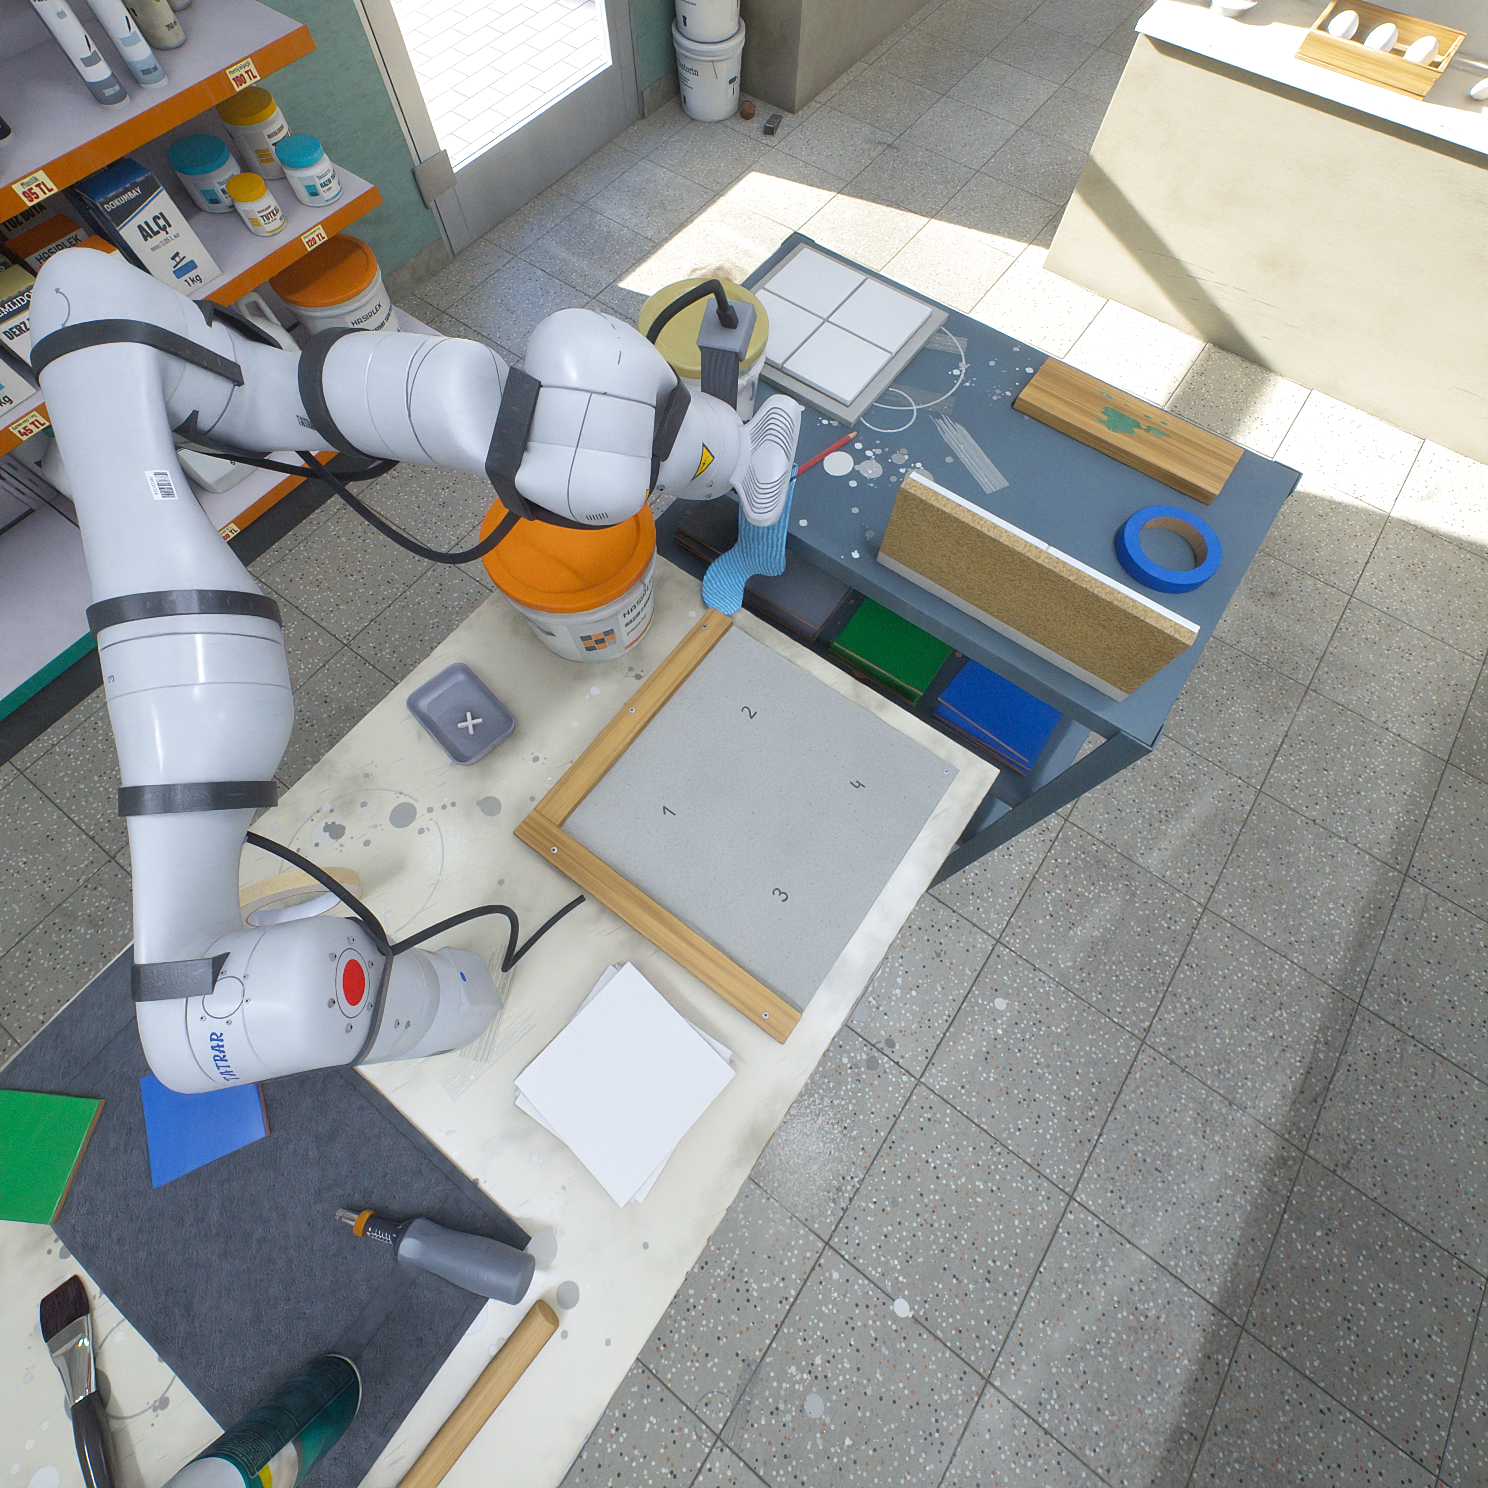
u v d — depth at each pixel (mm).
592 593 696
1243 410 2025
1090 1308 1218
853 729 799
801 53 2397
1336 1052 1379
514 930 640
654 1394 1166
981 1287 1227
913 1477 1132
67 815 1528
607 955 713
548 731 806
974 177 2423
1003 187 2404
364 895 732
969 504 652
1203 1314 1217
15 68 1252
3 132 1159
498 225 2295
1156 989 1419
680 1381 1174
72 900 1458
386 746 796
